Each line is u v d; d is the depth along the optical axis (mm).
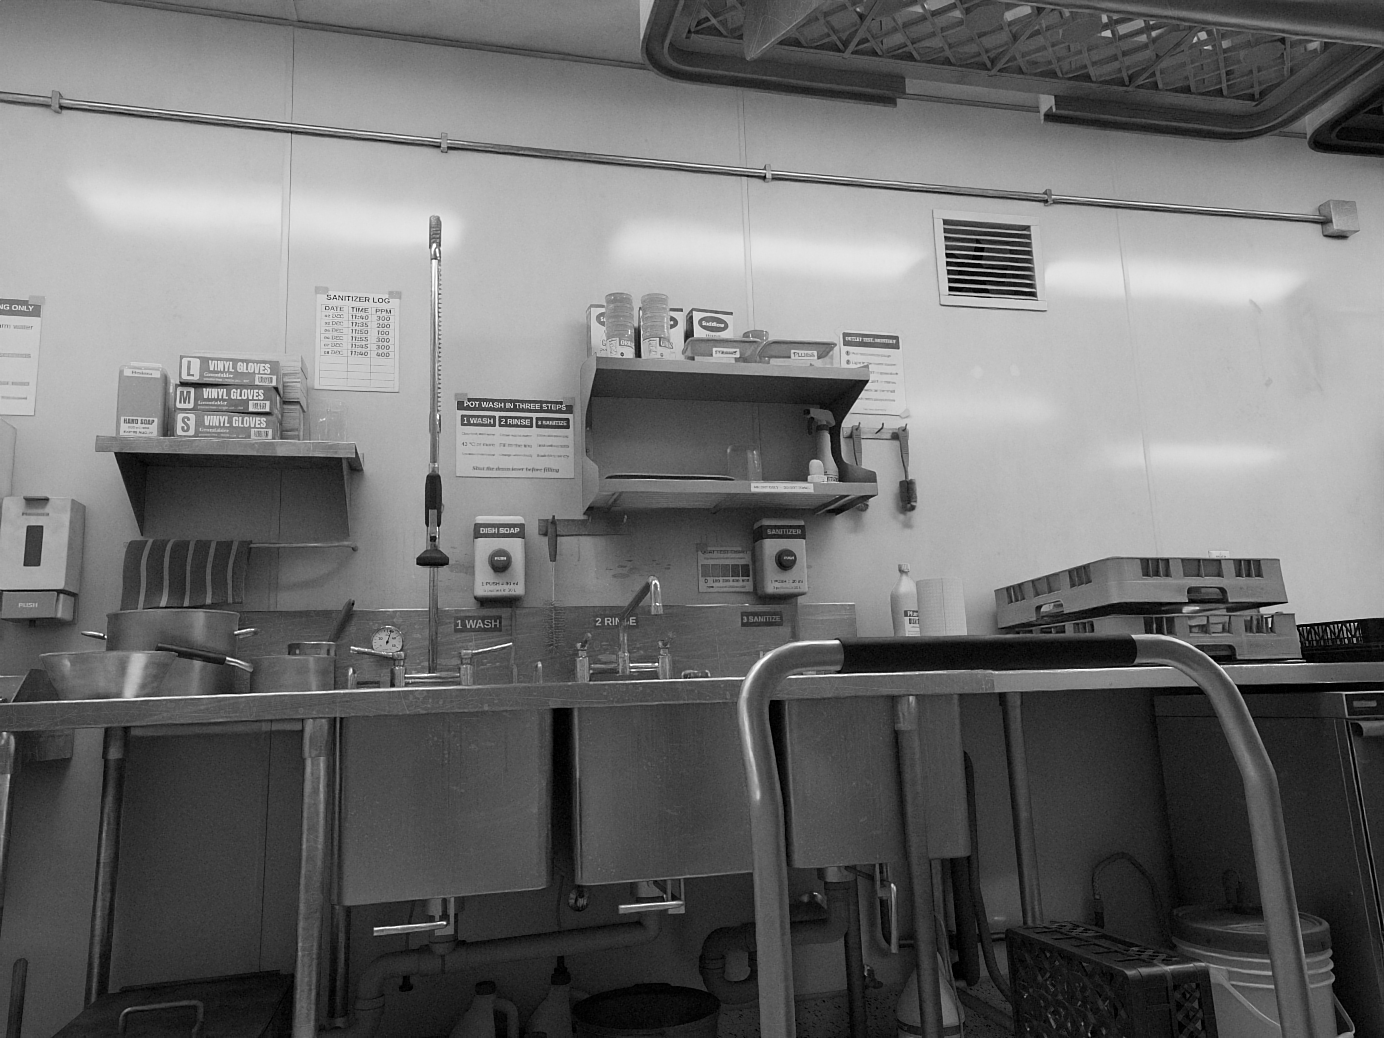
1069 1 583
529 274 2694
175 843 2257
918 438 2874
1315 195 3376
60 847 2207
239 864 2278
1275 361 3214
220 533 2396
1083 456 2989
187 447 2169
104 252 2455
